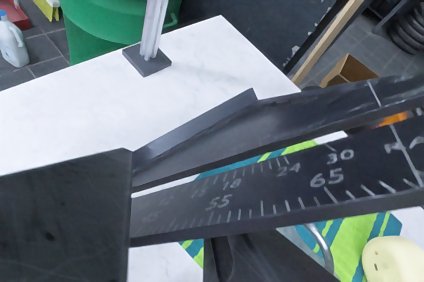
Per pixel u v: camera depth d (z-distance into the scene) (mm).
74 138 329
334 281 56
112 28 803
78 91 364
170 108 403
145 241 61
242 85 485
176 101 414
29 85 343
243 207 52
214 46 514
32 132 315
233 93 466
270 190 53
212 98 443
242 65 514
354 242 395
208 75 468
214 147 109
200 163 96
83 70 384
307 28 770
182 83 437
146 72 408
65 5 814
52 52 1224
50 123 328
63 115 339
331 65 2029
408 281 308
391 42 2689
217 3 944
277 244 61
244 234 59
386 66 2362
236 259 57
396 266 322
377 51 2456
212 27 544
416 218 469
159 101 403
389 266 330
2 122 309
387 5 2456
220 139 117
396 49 2643
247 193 56
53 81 358
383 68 2322
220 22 563
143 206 81
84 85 372
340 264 368
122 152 74
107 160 63
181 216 61
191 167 97
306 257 62
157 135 372
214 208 57
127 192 51
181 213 63
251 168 68
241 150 87
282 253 58
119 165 63
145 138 363
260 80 510
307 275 53
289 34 817
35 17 1292
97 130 345
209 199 63
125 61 419
